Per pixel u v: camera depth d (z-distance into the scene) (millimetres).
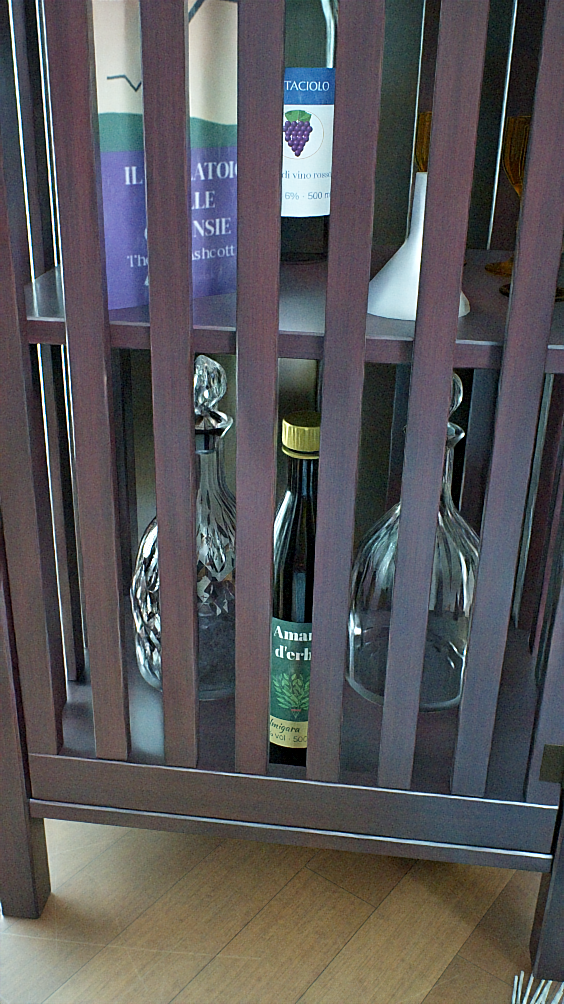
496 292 647
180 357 544
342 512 572
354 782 657
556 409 820
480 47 462
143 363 952
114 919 739
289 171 678
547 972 694
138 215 573
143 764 669
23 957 707
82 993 681
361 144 486
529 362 521
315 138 671
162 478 577
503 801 644
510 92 733
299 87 655
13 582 618
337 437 553
